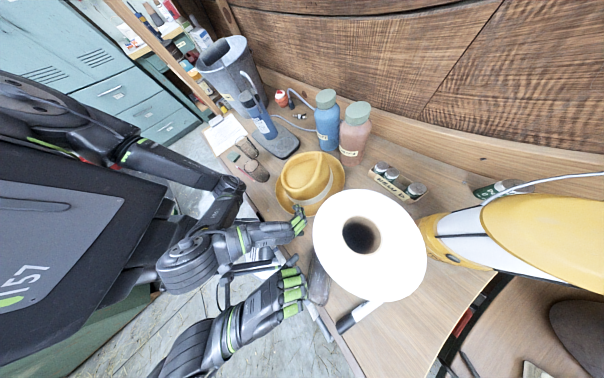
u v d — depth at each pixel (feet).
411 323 1.024
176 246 0.726
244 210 5.217
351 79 1.553
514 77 0.932
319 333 3.264
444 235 0.865
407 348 0.992
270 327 0.799
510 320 1.099
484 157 1.183
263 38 2.242
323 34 1.479
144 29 2.101
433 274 1.091
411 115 1.368
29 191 0.846
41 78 5.899
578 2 0.772
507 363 1.048
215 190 1.479
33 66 5.761
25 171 0.853
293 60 2.036
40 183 0.870
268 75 2.717
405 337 1.009
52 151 0.907
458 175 1.327
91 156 1.059
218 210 1.098
